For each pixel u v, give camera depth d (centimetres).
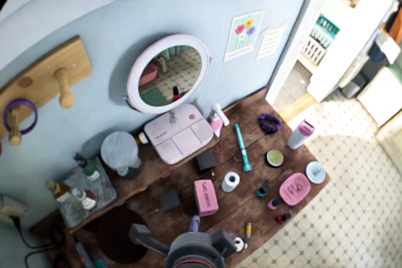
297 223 158.7
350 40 144.3
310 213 163.1
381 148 201.5
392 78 170.3
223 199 75.4
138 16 31.5
